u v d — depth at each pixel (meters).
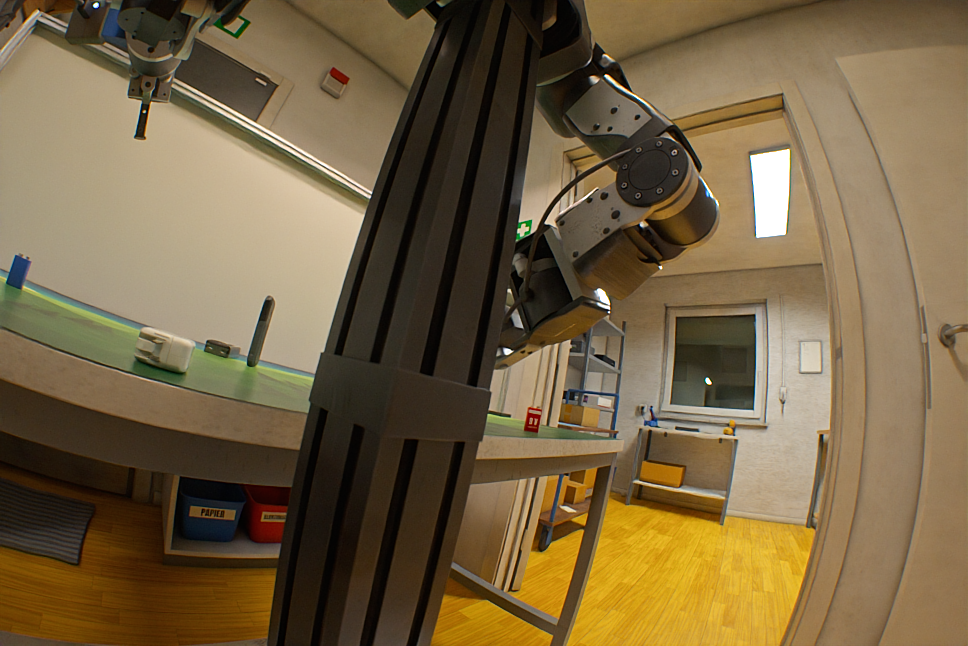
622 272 0.253
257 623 0.662
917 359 0.411
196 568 0.788
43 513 0.577
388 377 0.124
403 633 0.118
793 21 0.811
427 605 0.129
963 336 0.266
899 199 0.446
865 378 0.525
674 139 0.219
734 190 2.102
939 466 0.247
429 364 0.144
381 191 0.182
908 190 0.423
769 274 2.849
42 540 0.480
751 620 0.769
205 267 0.815
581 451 0.613
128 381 0.170
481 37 0.174
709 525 2.146
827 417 2.034
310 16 1.594
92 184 0.597
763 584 1.040
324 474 0.133
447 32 0.212
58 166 0.527
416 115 0.189
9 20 0.384
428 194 0.150
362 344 0.145
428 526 0.132
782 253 2.559
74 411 0.147
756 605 0.869
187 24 0.183
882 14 0.470
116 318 0.544
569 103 0.318
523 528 1.232
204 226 0.813
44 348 0.132
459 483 0.147
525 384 1.342
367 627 0.113
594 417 2.273
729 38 1.053
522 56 0.208
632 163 0.225
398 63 1.886
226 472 0.217
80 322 0.278
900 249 0.496
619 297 0.279
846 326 0.596
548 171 1.649
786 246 2.439
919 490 0.306
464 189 0.167
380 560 0.122
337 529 0.123
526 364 1.372
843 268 0.631
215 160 0.828
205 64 1.241
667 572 1.351
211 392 0.212
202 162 0.803
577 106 0.304
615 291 0.270
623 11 1.238
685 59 1.214
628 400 3.638
